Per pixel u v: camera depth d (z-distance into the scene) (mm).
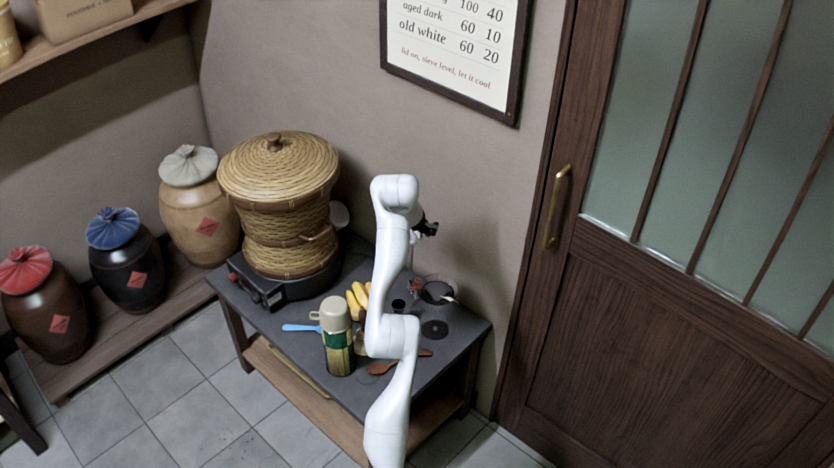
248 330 2374
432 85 1402
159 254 2239
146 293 2219
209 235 2333
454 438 2040
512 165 1392
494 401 2000
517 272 1577
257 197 1501
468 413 2117
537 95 1233
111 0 1660
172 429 2015
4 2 1422
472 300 1787
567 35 1101
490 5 1167
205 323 2392
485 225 1571
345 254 1968
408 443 1872
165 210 2268
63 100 1920
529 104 1261
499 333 1777
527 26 1139
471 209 1578
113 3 1672
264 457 1958
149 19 1934
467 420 2095
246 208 1524
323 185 1560
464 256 1704
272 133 1564
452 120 1454
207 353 2279
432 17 1293
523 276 1567
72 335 2012
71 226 2199
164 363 2231
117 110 2126
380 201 1245
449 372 2114
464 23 1240
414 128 1568
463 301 1823
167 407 2083
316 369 1627
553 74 1176
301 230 1647
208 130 2528
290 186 1516
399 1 1335
